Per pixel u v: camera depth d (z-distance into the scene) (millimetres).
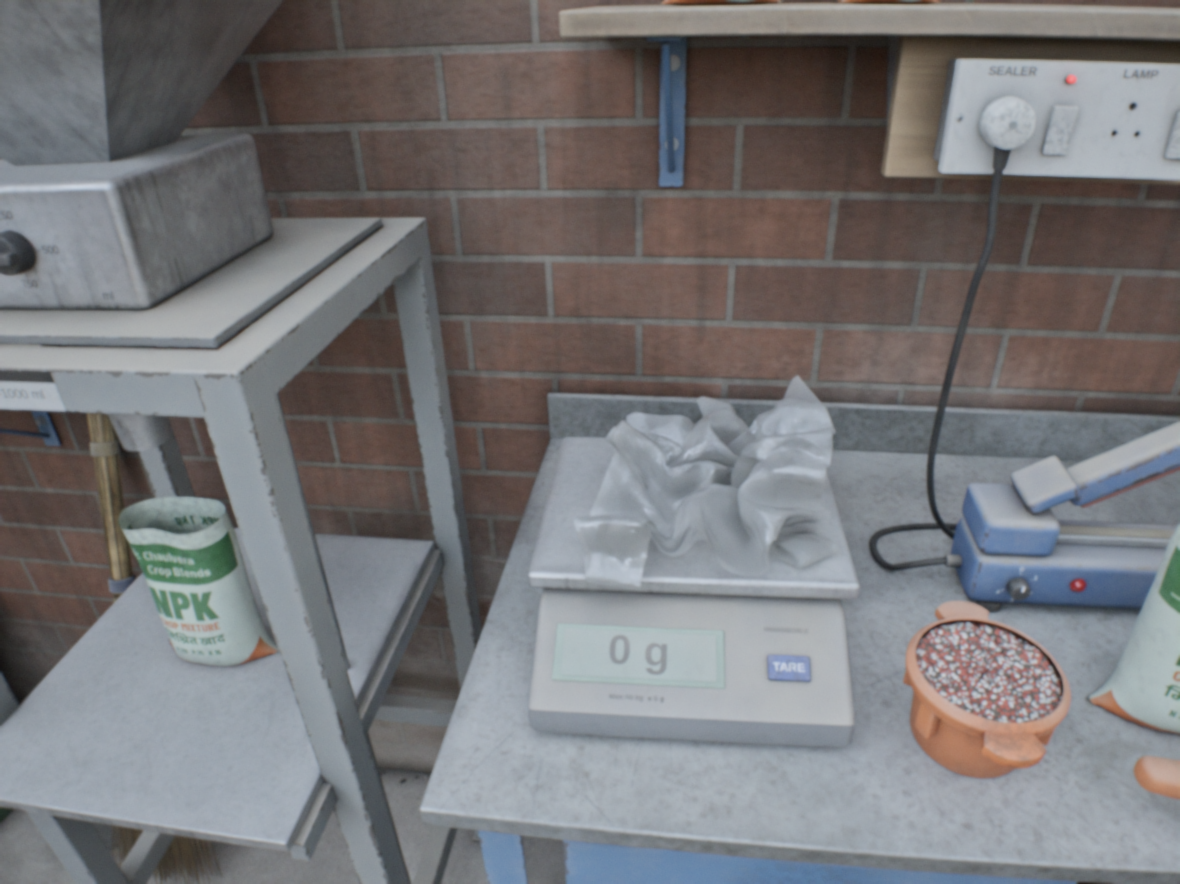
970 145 661
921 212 933
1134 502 965
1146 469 724
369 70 930
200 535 826
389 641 977
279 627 689
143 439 779
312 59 931
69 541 1412
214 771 798
